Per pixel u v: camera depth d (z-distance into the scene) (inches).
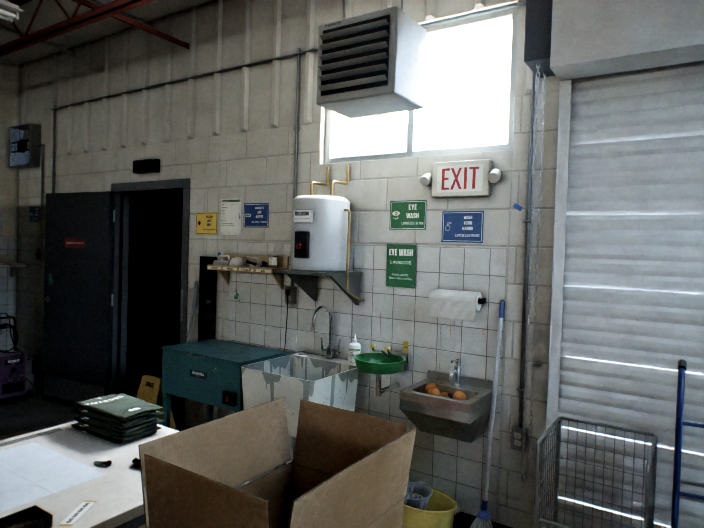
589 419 102.27
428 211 122.93
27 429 172.43
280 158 147.58
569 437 103.79
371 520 38.73
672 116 95.71
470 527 107.39
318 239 123.41
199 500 33.21
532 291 110.04
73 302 196.90
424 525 105.79
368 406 131.89
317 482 48.34
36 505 53.17
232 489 31.36
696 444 92.64
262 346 151.28
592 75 100.20
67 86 207.59
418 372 124.31
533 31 99.12
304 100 141.81
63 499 54.58
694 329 93.10
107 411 71.43
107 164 192.84
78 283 195.53
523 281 111.05
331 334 135.47
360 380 133.15
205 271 162.90
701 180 93.15
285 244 146.50
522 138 111.09
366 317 132.13
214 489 32.28
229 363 128.37
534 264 109.81
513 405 112.26
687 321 93.69
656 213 96.96
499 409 113.79
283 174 146.99
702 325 92.59
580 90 104.27
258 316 152.10
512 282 112.31
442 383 118.39
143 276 255.94
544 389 108.77
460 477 118.67
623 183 99.88
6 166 224.93
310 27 140.77
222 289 160.31
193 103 167.06
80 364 195.31
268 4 150.00
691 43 84.83
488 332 115.07
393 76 94.55
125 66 185.80
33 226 222.08
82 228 194.30
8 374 198.01
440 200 121.28
